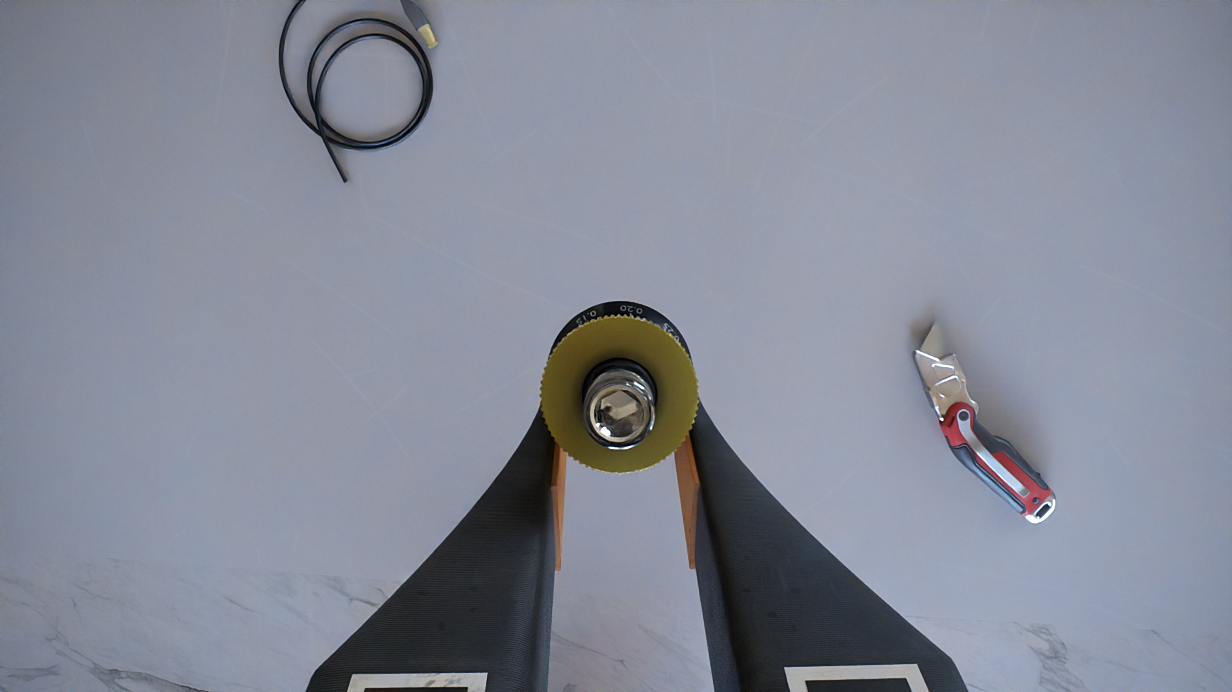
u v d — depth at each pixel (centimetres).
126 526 64.2
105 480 64.0
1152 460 58.7
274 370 62.4
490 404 61.5
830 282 59.2
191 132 61.3
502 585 12.1
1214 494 58.6
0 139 62.3
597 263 60.2
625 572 61.9
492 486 14.5
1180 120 56.7
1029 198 57.8
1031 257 58.2
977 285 58.6
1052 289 58.2
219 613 64.4
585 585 62.2
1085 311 58.2
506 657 10.8
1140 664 60.1
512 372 61.2
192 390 62.9
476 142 60.0
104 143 61.8
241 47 60.5
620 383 12.7
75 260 62.7
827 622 11.3
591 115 59.3
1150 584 59.5
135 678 65.3
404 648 10.9
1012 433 59.2
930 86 57.7
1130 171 57.2
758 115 58.6
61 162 62.1
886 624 11.3
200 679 64.9
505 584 12.1
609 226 59.9
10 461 64.4
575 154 59.6
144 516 64.0
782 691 10.2
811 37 57.9
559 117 59.5
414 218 60.7
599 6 58.7
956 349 59.0
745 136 58.8
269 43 60.4
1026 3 56.8
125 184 62.0
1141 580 59.5
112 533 64.3
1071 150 57.4
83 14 61.1
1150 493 58.9
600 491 61.5
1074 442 59.0
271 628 64.2
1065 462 59.2
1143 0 56.3
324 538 63.2
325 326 61.8
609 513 61.6
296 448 62.8
